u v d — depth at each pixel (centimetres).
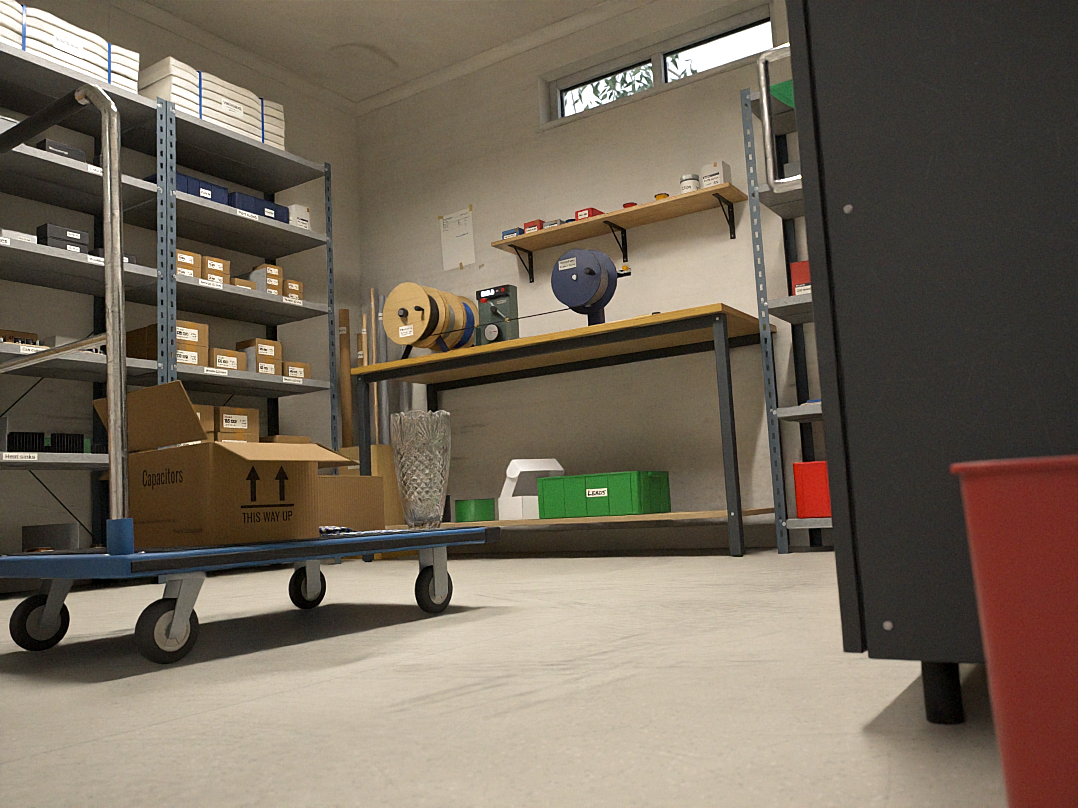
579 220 400.7
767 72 92.2
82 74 328.5
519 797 65.3
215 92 382.5
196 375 361.4
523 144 448.3
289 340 456.2
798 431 361.9
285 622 185.3
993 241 76.3
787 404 365.2
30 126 150.6
